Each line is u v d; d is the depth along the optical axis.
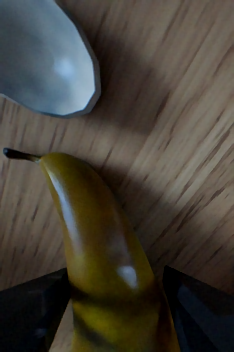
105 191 0.075
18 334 0.052
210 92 0.069
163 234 0.106
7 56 0.058
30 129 0.072
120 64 0.063
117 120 0.072
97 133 0.074
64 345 0.175
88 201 0.069
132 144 0.078
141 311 0.081
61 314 0.081
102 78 0.065
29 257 0.110
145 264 0.087
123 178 0.086
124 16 0.057
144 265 0.086
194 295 0.074
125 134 0.075
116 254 0.074
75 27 0.050
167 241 0.109
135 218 0.099
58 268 0.116
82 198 0.068
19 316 0.052
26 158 0.074
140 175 0.085
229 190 0.092
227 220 0.103
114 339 0.078
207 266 0.124
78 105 0.061
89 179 0.071
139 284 0.081
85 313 0.076
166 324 0.095
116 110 0.070
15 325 0.051
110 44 0.060
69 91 0.062
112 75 0.064
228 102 0.071
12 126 0.071
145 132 0.075
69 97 0.062
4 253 0.107
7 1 0.051
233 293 0.143
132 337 0.080
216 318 0.060
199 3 0.056
